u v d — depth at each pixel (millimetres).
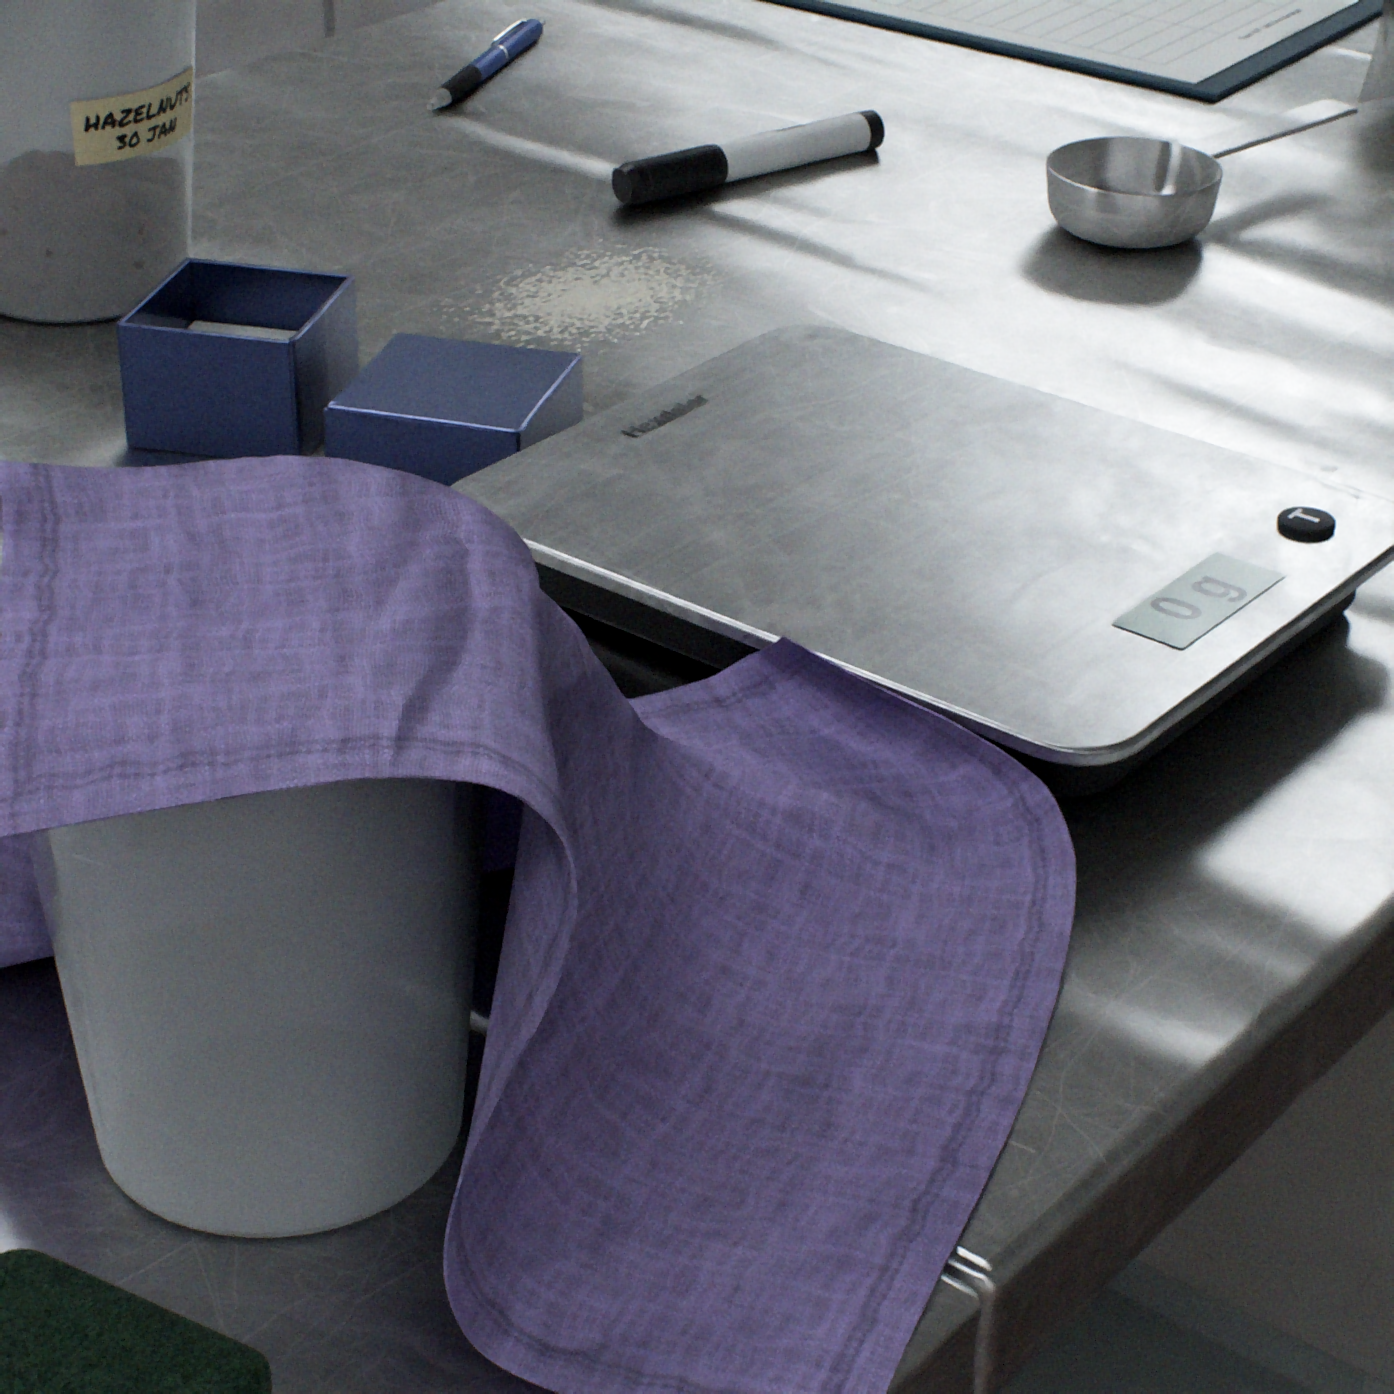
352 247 1181
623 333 1107
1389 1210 1227
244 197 1230
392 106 1336
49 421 1030
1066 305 1138
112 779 554
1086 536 896
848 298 1141
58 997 731
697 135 1307
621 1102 678
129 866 709
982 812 808
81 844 702
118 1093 697
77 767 557
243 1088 699
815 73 1387
